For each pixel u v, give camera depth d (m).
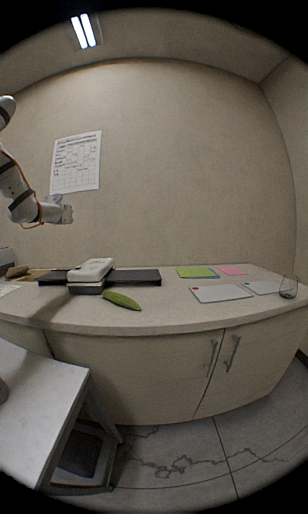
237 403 0.569
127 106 0.824
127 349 0.436
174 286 0.691
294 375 0.687
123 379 0.467
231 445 0.358
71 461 0.187
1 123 0.139
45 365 0.319
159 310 0.483
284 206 1.009
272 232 1.056
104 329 0.399
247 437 0.371
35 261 1.054
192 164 0.947
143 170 0.953
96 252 1.056
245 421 0.505
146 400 0.504
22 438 0.082
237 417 0.562
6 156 0.216
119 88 0.766
